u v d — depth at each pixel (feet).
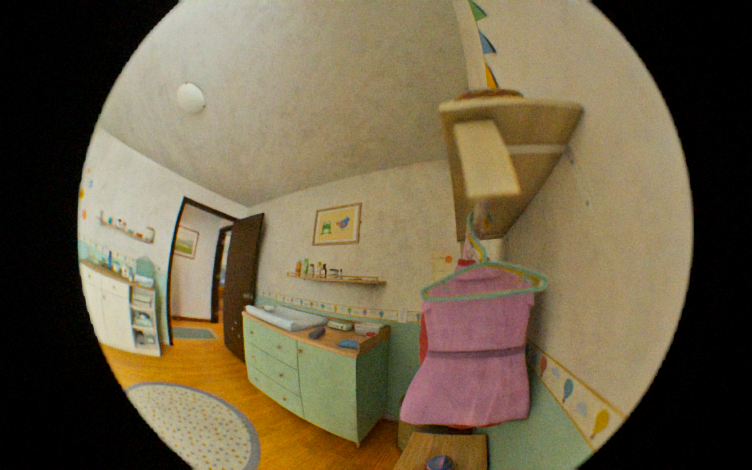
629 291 0.247
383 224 5.342
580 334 0.549
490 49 1.088
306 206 6.814
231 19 0.824
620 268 0.332
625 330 0.204
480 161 0.635
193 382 2.205
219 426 1.248
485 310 1.178
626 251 0.300
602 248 0.480
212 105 2.555
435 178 5.146
